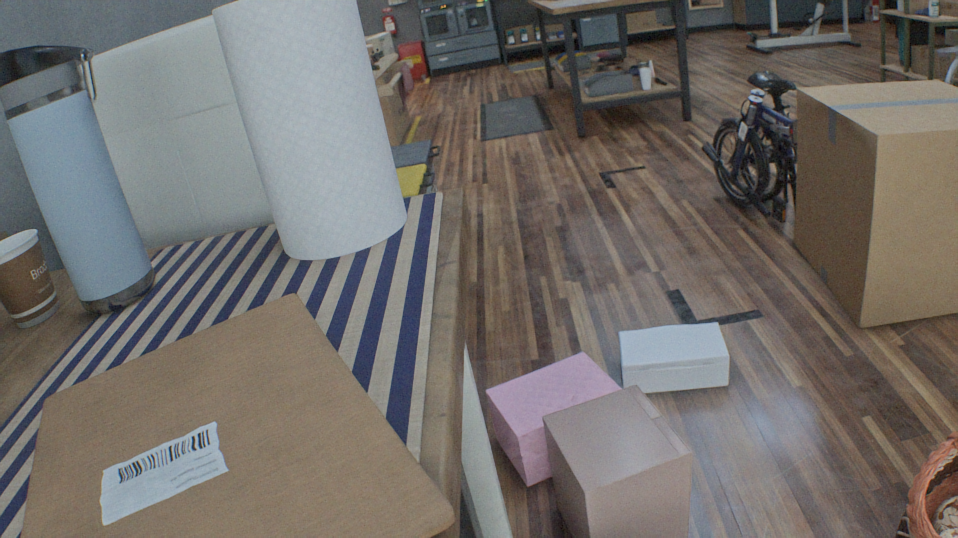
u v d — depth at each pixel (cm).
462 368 40.1
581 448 112.3
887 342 160.0
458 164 388.4
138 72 68.2
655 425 113.8
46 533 26.1
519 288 229.8
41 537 25.8
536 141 405.3
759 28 738.2
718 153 266.4
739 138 237.4
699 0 756.7
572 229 268.9
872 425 134.2
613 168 331.6
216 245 62.0
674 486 108.6
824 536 110.9
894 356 154.0
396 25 769.6
